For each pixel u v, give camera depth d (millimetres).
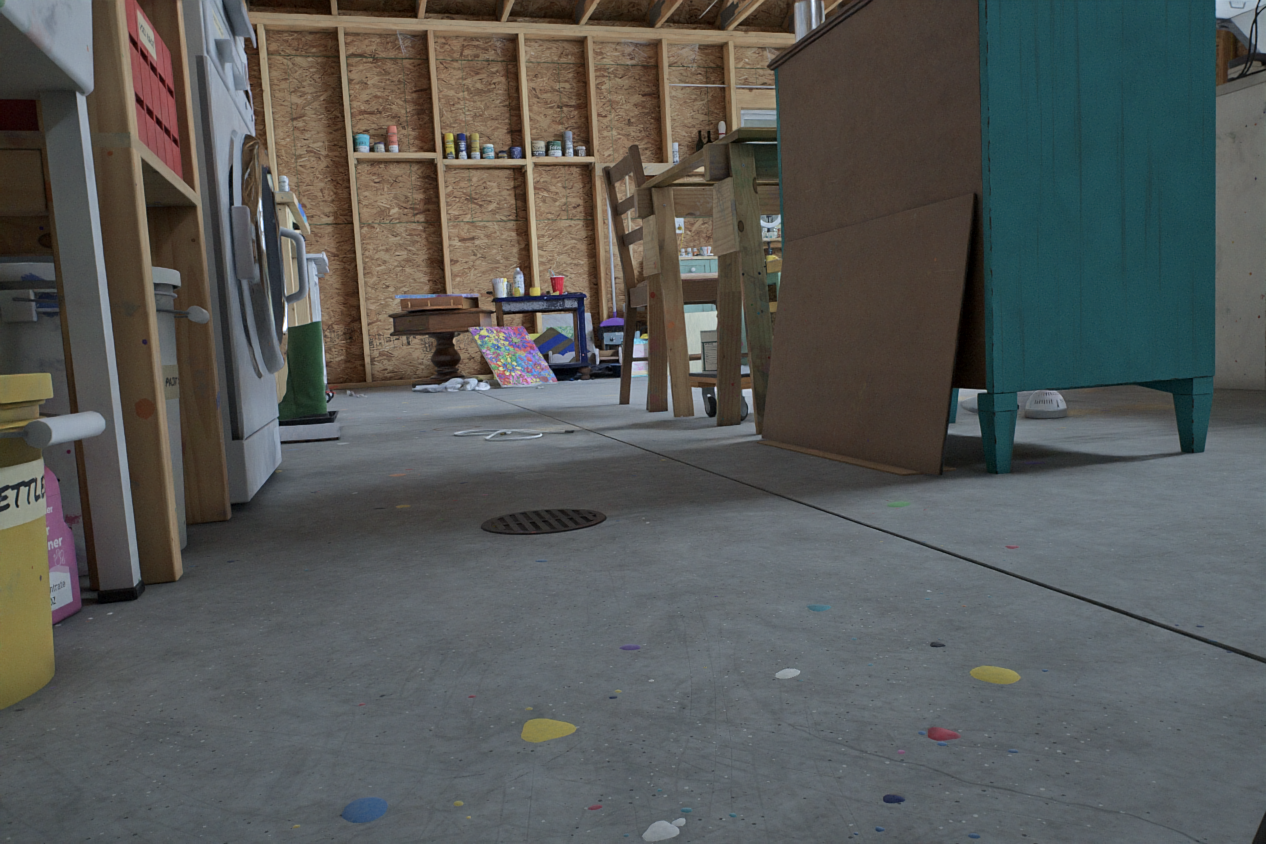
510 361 5772
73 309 948
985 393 1495
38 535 733
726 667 694
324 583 1019
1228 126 2759
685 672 688
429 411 3844
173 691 707
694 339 6161
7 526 692
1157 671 640
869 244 1766
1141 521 1102
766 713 606
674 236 2937
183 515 1265
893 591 868
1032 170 1460
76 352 953
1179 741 534
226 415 1516
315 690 693
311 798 523
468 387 5543
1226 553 938
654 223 2922
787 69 2068
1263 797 469
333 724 627
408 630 830
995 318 1462
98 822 509
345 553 1168
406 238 7170
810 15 2036
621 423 2793
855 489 1428
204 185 1482
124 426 1037
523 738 587
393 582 1007
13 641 699
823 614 810
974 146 1469
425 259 7221
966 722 575
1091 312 1511
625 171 3323
